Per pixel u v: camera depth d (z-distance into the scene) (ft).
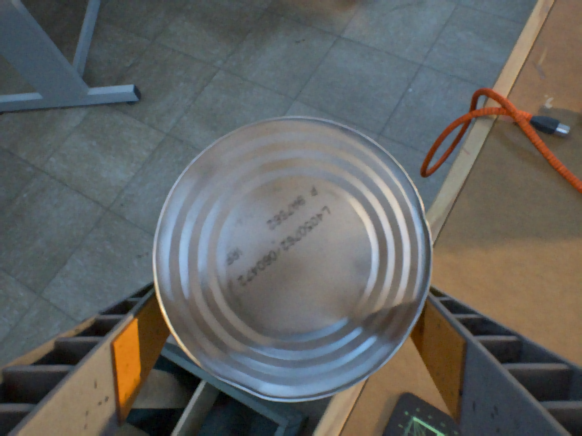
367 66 4.699
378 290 0.391
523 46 1.493
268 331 0.373
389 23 4.918
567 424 0.231
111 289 3.952
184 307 0.360
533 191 1.274
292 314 0.376
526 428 0.234
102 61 5.135
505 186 1.289
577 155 1.306
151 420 3.018
